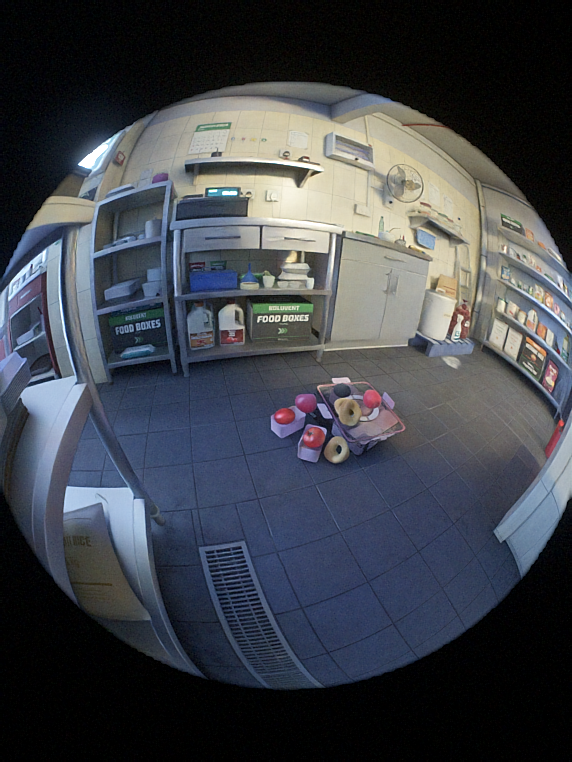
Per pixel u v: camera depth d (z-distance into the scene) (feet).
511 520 1.388
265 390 4.145
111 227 3.197
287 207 4.514
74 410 0.825
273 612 1.311
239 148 3.199
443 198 5.076
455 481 2.529
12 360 0.525
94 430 2.839
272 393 4.077
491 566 1.167
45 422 0.686
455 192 4.917
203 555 1.743
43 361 3.464
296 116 2.684
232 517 2.162
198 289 3.725
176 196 3.345
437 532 1.927
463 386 4.799
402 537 1.959
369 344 6.069
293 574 1.676
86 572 0.615
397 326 5.792
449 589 1.199
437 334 5.995
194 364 4.756
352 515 2.250
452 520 2.020
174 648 0.468
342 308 5.008
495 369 6.108
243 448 3.004
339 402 3.295
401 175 3.716
